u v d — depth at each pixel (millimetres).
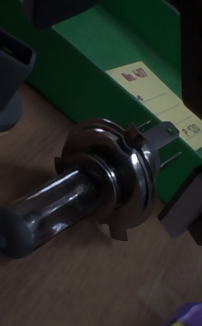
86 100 299
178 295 268
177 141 290
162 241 287
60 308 226
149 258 274
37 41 296
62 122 304
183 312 234
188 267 285
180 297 268
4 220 218
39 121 294
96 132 245
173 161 277
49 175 272
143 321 246
